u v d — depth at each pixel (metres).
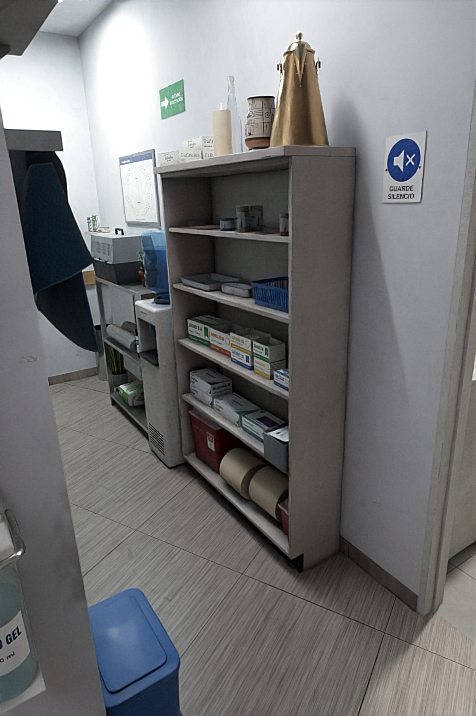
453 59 1.276
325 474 1.938
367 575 1.992
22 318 0.577
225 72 2.145
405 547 1.792
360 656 1.647
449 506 1.657
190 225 2.331
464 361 1.481
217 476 2.525
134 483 2.698
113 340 3.472
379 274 1.635
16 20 0.928
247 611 1.841
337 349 1.791
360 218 1.656
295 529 1.923
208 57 2.234
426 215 1.437
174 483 2.683
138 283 3.065
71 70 3.668
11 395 0.592
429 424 1.584
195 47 2.309
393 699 1.504
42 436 0.627
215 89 2.238
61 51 3.600
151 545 2.211
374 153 1.552
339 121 1.648
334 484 1.987
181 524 2.345
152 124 2.868
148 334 2.819
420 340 1.547
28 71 3.518
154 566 2.084
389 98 1.464
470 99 1.259
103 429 3.347
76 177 3.879
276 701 1.511
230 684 1.569
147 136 2.960
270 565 2.065
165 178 2.270
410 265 1.521
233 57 2.075
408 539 1.771
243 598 1.901
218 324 2.378
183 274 2.449
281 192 1.956
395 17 1.393
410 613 1.806
